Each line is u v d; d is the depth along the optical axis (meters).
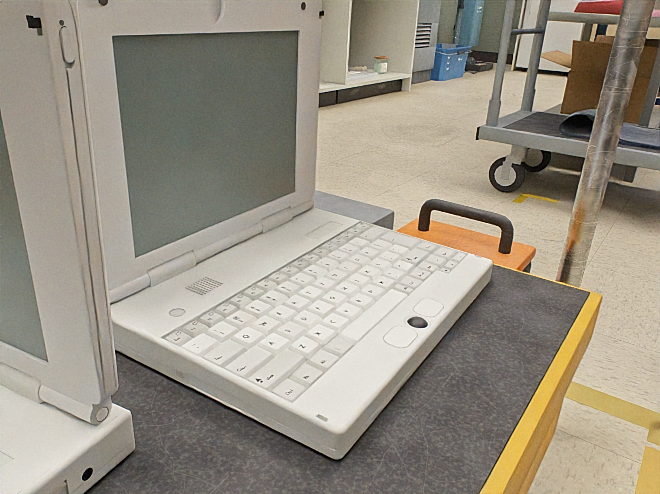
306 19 0.485
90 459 0.267
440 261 0.482
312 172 0.556
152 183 0.387
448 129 2.579
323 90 2.818
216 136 0.429
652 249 1.381
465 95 3.573
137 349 0.361
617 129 0.576
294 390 0.315
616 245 1.393
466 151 2.209
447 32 5.238
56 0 0.200
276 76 0.473
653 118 2.297
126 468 0.287
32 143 0.223
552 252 1.333
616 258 1.319
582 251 0.626
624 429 0.778
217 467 0.291
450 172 1.922
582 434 0.765
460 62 4.354
